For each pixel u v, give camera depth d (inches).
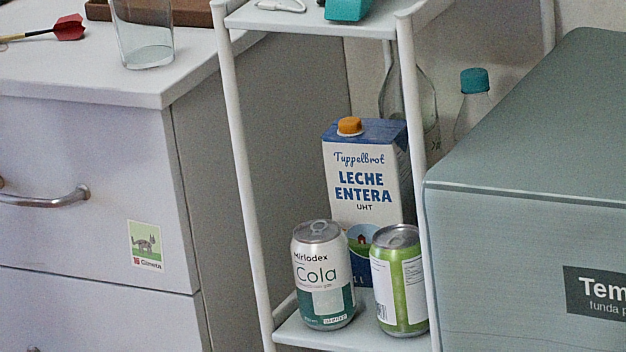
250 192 80.14
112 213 83.60
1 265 88.84
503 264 73.22
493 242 72.98
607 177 70.78
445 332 75.80
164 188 81.46
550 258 72.14
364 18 74.50
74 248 85.70
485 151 74.14
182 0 88.74
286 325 83.35
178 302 83.98
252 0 78.28
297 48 89.44
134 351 86.70
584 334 72.84
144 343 86.15
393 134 82.29
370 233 84.22
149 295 84.67
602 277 71.40
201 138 82.64
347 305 82.02
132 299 85.30
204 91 82.47
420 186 75.53
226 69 77.72
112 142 81.77
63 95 81.34
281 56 88.17
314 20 75.02
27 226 86.58
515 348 74.79
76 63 83.24
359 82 94.15
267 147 87.86
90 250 85.26
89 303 86.77
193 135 82.03
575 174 71.38
